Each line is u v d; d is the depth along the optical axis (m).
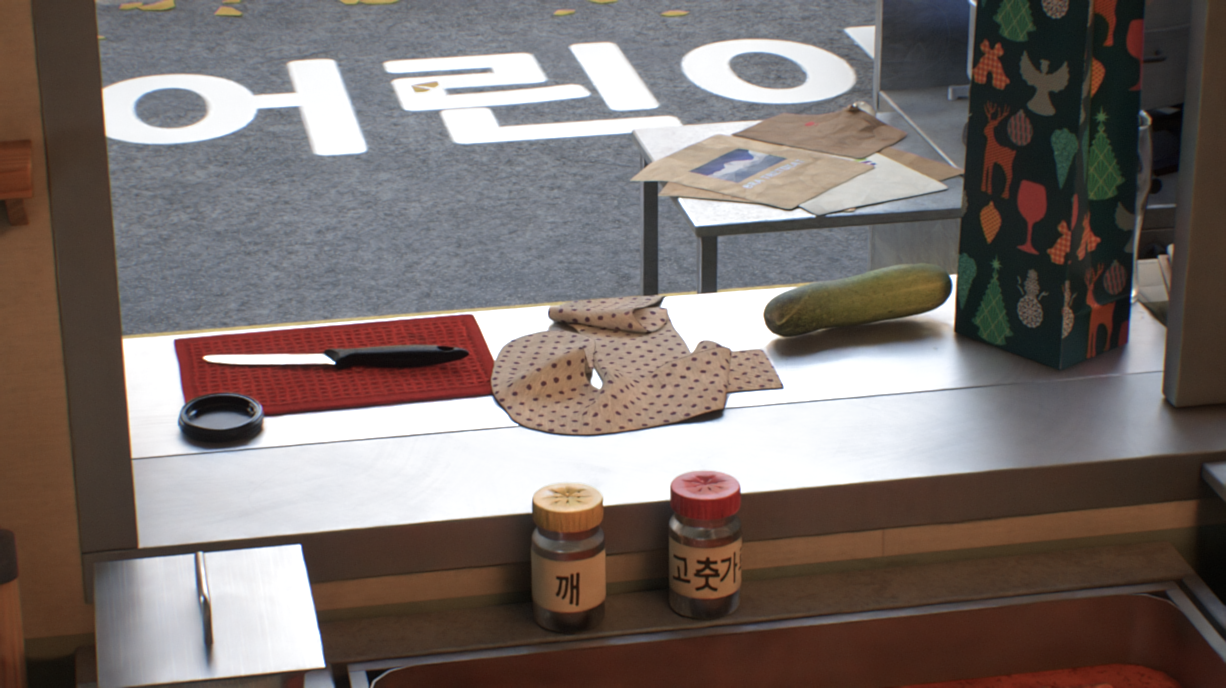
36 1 1.758
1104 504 2.057
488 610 1.976
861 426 2.103
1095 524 2.064
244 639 1.725
